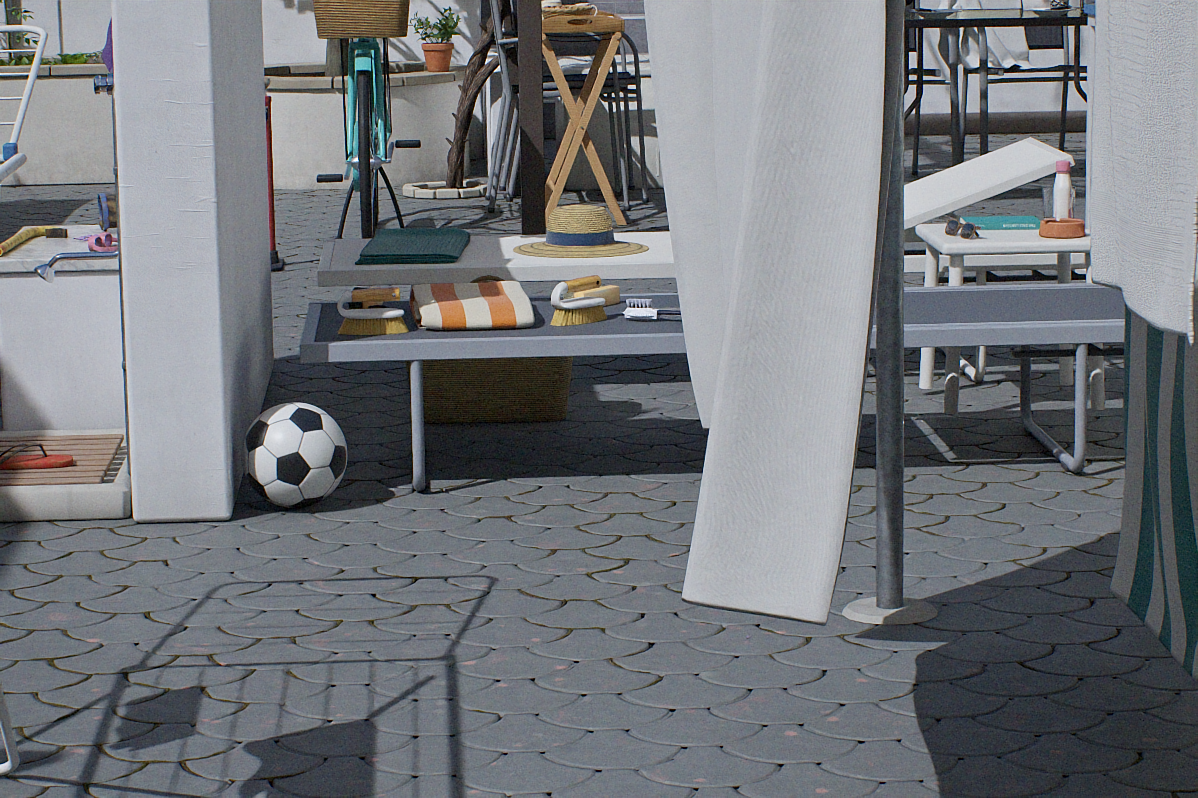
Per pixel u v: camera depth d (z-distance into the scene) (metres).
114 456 6.498
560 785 4.333
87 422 6.819
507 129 11.892
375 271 7.382
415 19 13.390
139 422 6.059
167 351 6.038
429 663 5.007
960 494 6.262
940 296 6.777
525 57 10.241
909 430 6.967
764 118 3.496
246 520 6.121
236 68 6.644
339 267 7.429
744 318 3.544
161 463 6.076
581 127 10.866
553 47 14.983
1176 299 3.229
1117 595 5.008
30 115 12.629
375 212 10.818
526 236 7.978
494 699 4.784
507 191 12.082
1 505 6.122
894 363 5.188
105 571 5.693
